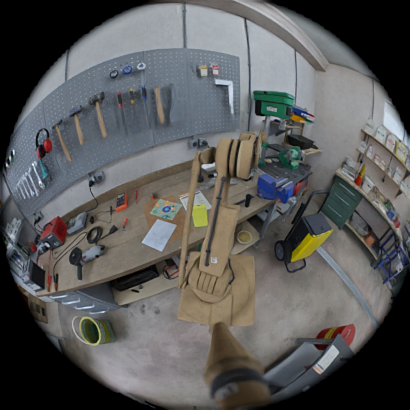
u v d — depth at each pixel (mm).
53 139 335
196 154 277
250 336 755
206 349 682
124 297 886
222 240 319
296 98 1211
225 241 317
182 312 416
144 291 970
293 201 683
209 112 892
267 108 885
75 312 621
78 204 746
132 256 548
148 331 781
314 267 1174
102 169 756
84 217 684
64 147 412
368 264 823
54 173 455
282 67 805
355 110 747
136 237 634
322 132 1651
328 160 1793
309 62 752
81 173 625
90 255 471
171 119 750
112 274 462
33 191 328
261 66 757
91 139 555
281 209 1540
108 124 575
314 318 703
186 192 900
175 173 1099
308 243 901
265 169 1247
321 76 912
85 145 548
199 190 908
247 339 734
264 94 814
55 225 482
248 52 602
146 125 732
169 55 446
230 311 412
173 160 1057
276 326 781
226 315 400
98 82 339
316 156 2025
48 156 358
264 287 1136
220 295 320
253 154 294
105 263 499
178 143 987
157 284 1038
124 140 709
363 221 1145
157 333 781
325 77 855
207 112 885
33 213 378
